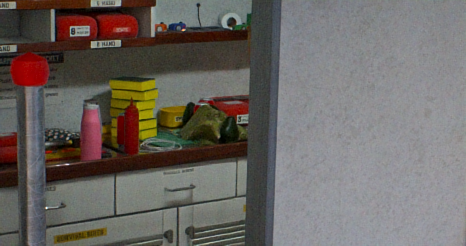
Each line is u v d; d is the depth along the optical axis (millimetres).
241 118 4441
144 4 4036
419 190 2255
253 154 2019
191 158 4005
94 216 3815
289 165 2024
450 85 2250
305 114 2023
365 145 2134
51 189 3690
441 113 2250
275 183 2012
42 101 722
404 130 2193
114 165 3808
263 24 1951
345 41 2048
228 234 4201
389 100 2150
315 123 2043
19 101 716
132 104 3929
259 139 1999
